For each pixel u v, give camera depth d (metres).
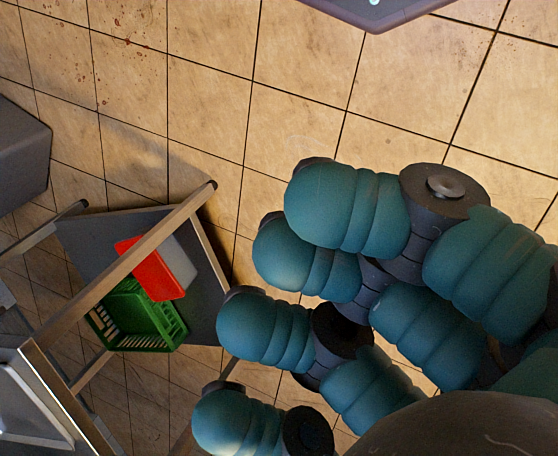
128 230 1.786
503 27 1.127
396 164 1.423
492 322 0.066
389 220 0.070
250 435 0.089
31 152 1.893
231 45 1.431
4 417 1.347
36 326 2.980
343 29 1.276
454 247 0.067
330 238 0.073
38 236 1.898
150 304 1.829
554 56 1.117
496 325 0.066
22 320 3.014
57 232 1.981
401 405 0.088
